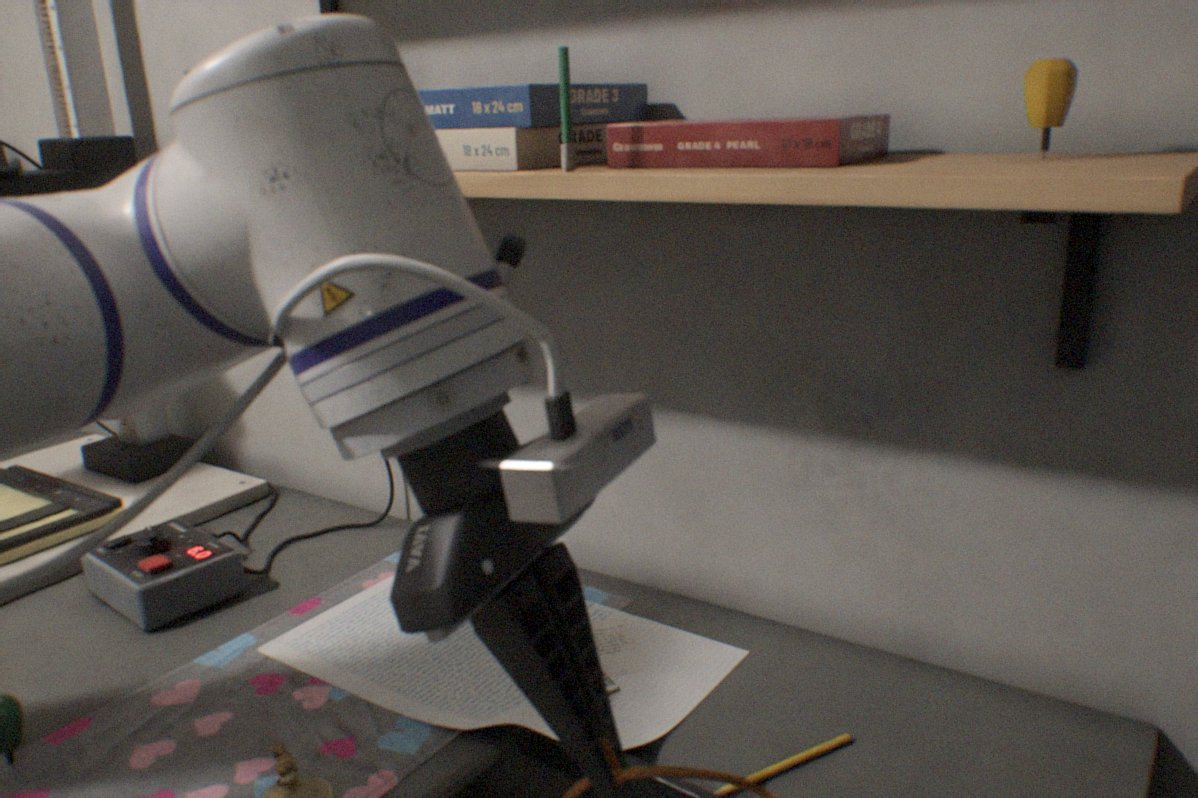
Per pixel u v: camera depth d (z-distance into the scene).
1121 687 0.848
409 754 0.834
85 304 0.378
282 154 0.373
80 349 0.376
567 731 0.444
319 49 0.375
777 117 0.808
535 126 0.784
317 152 0.374
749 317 0.954
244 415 1.475
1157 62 0.713
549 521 0.371
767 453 0.984
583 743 0.444
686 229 0.968
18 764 0.841
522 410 1.155
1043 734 0.830
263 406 1.442
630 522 1.108
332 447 1.376
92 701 0.931
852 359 0.906
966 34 0.779
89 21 1.316
